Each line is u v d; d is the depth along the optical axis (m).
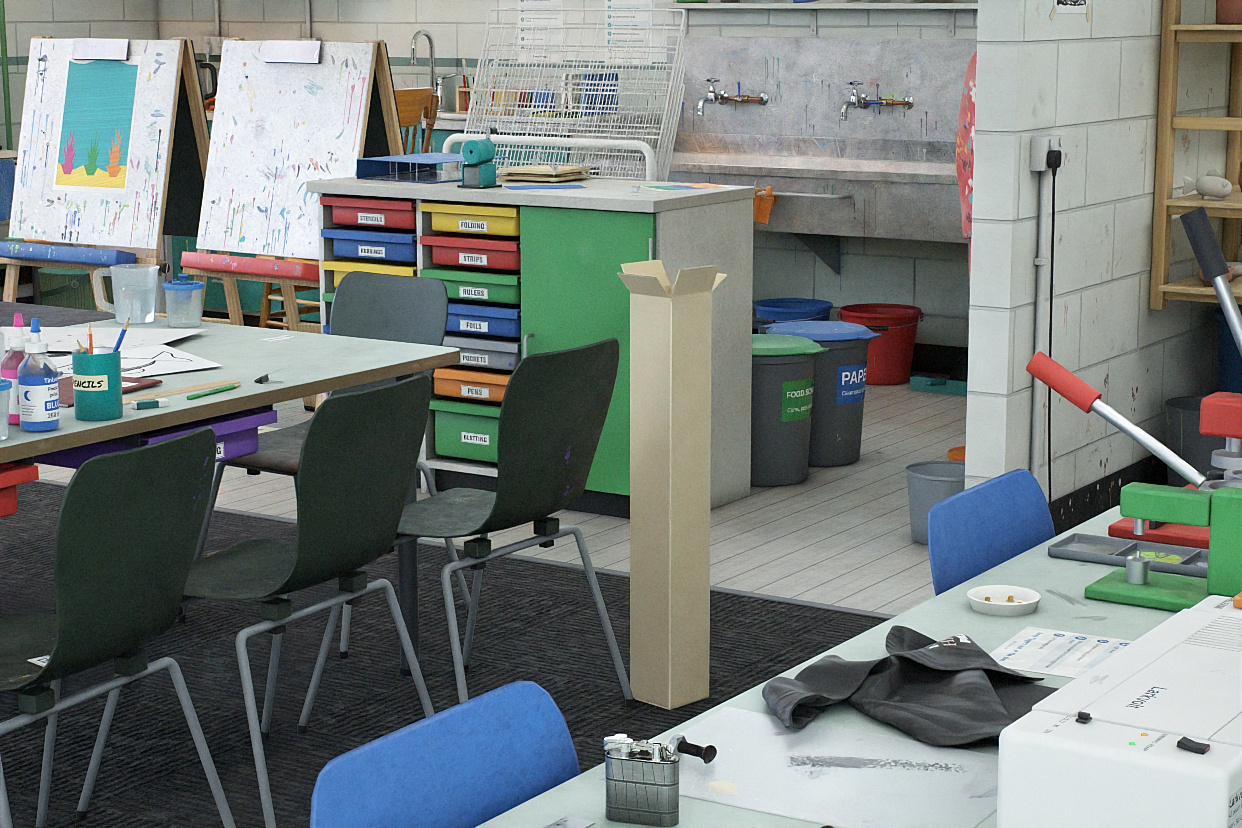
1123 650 1.850
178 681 3.391
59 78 7.094
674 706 4.259
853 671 2.055
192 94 6.968
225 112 6.850
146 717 4.214
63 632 3.055
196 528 3.261
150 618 3.219
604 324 5.688
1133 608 2.376
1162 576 2.450
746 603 4.999
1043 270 5.315
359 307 4.990
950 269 7.970
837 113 8.115
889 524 5.746
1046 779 1.637
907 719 1.967
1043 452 5.476
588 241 5.676
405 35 9.111
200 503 3.250
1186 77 6.044
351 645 4.678
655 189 5.844
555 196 5.683
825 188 7.617
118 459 3.030
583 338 5.729
